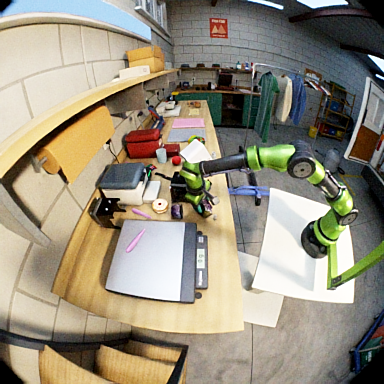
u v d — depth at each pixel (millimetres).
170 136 1213
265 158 324
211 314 377
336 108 2771
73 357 254
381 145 1097
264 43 2385
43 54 240
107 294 419
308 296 342
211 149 1063
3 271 166
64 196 503
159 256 489
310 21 1319
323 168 289
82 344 337
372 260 152
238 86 3291
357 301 621
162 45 1842
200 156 790
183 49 2751
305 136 3362
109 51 647
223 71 3081
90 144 502
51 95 361
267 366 534
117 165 731
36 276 294
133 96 713
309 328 686
